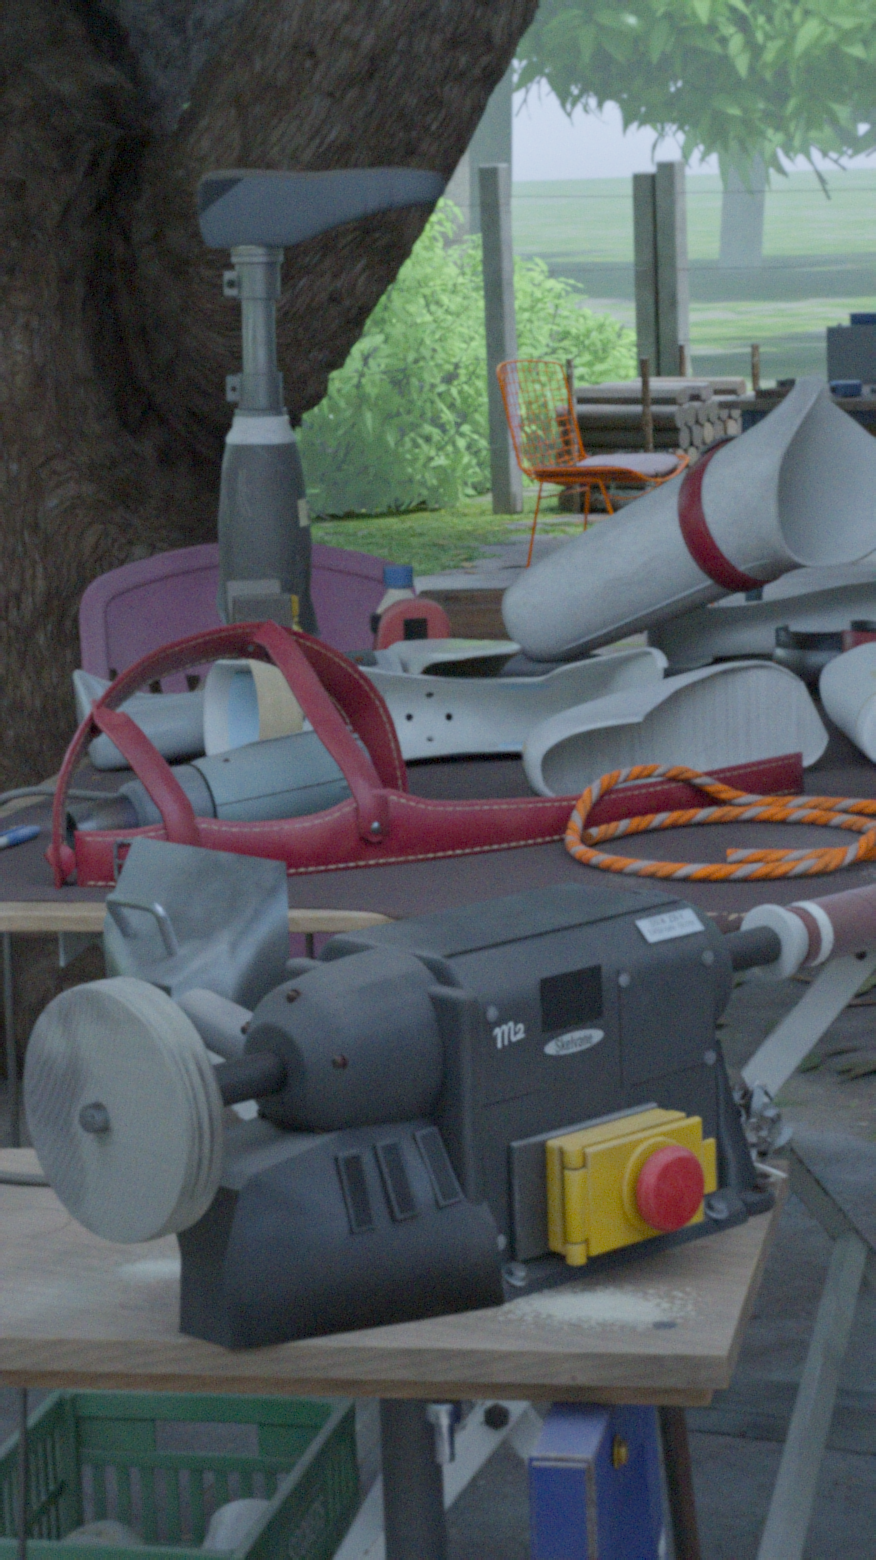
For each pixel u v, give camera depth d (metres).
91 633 4.874
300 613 3.341
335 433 14.491
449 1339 1.737
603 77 24.113
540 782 2.706
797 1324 4.185
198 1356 1.751
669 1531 3.562
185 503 5.484
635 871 2.432
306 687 2.551
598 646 3.115
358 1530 2.823
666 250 15.092
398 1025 1.760
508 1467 3.757
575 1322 1.754
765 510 2.943
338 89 5.306
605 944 1.848
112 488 5.408
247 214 3.284
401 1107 1.768
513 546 13.112
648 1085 1.864
